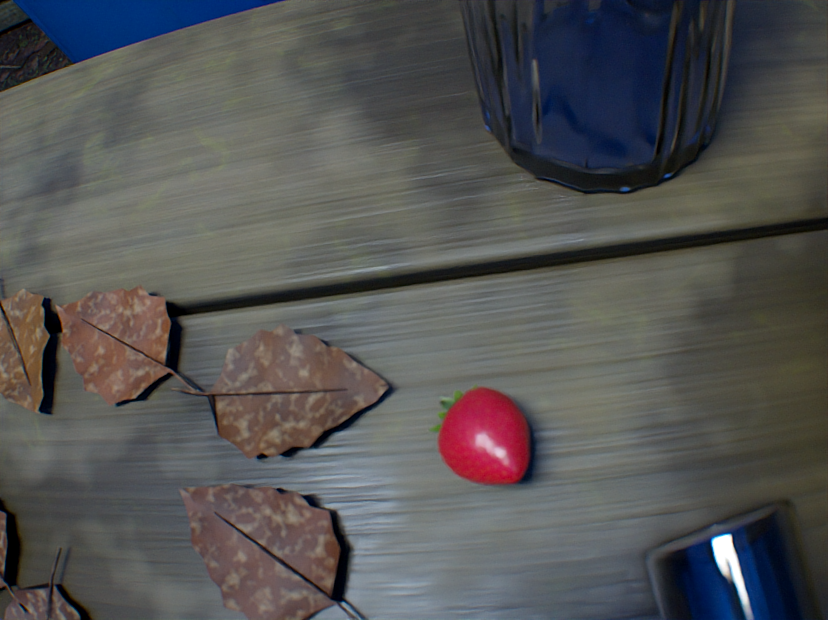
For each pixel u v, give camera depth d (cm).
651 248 20.5
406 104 23.7
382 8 25.8
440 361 19.9
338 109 24.3
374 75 24.5
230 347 21.6
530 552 17.3
